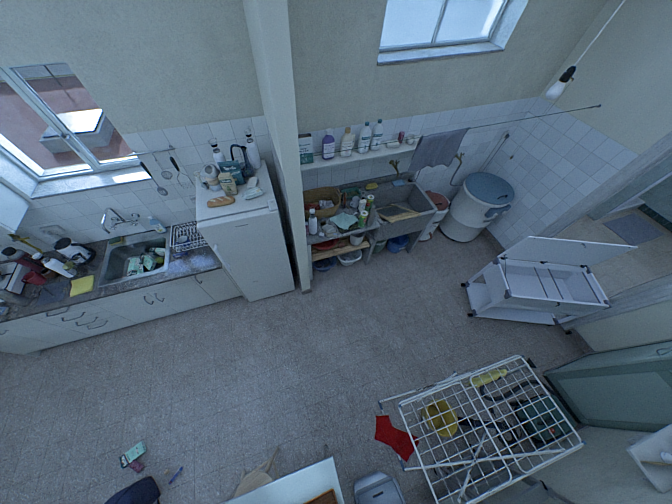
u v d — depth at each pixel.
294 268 3.011
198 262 2.035
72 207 1.828
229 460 1.978
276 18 0.800
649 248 3.300
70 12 1.085
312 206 2.317
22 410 2.139
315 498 1.320
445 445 2.060
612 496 1.285
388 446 2.049
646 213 3.659
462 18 1.753
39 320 1.922
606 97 1.923
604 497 1.297
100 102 1.374
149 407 2.170
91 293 1.860
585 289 2.325
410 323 2.648
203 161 1.849
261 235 1.798
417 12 1.639
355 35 1.487
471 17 1.766
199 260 2.046
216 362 2.390
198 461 1.971
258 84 1.542
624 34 1.759
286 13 0.797
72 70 1.236
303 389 2.273
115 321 2.286
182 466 1.952
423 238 3.176
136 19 1.162
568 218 2.362
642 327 2.044
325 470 1.407
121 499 1.592
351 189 2.548
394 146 2.143
